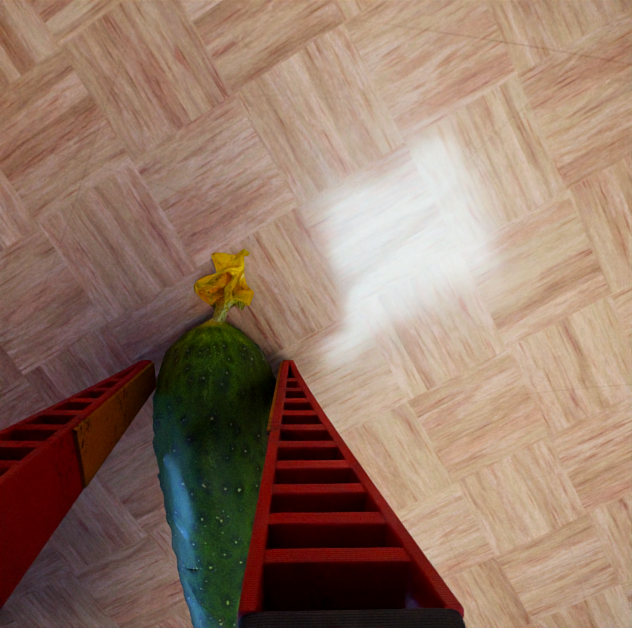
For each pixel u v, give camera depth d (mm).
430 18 148
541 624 210
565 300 171
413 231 165
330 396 182
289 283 171
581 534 197
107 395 126
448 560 201
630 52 149
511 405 182
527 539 198
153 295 172
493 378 179
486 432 185
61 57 152
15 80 154
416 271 169
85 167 161
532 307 172
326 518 72
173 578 206
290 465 89
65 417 113
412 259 168
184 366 140
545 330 174
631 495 192
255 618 53
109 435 123
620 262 167
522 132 156
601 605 207
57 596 209
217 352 143
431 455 188
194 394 137
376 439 186
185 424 138
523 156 158
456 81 152
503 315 173
